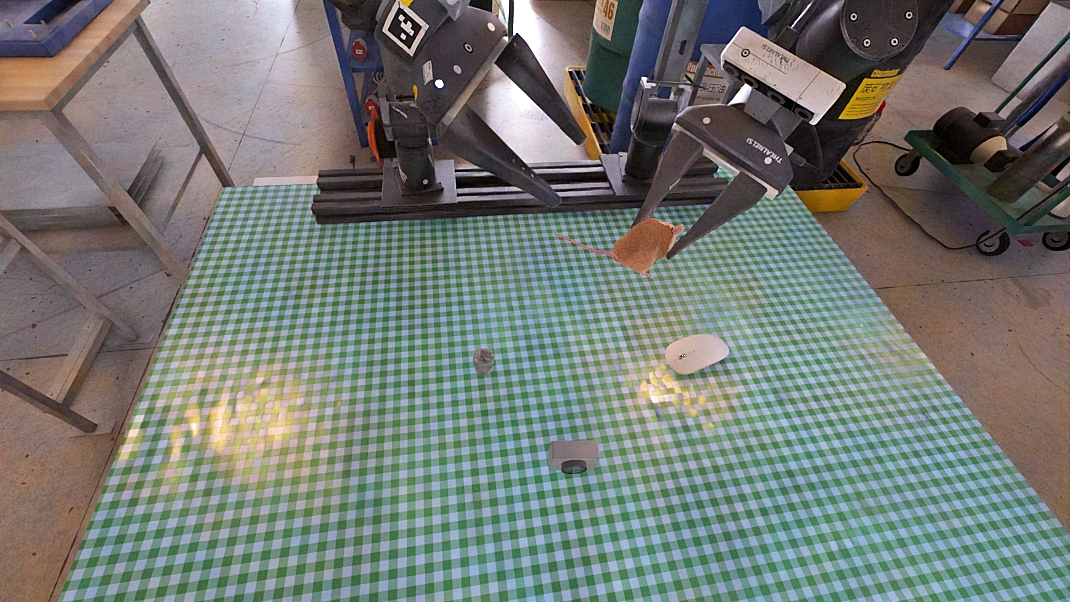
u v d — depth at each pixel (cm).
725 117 40.1
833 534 55.8
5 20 112.7
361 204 81.0
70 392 128.3
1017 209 210.8
